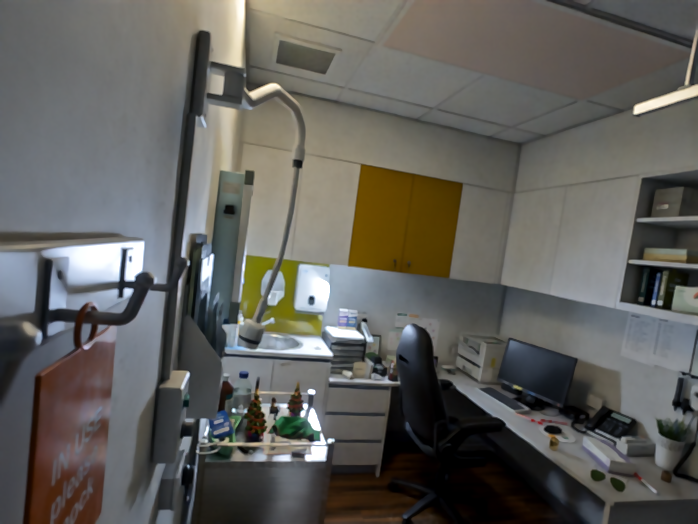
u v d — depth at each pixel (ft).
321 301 9.873
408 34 5.545
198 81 2.223
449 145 9.431
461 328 11.326
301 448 4.851
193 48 2.128
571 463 6.291
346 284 10.362
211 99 2.320
